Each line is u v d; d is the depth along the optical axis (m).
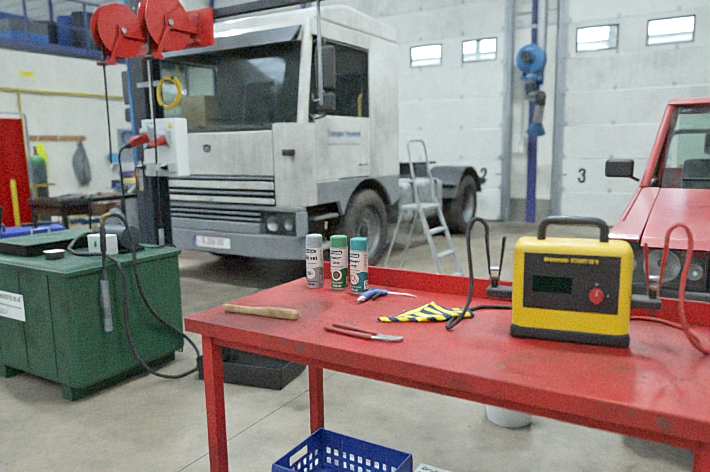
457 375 1.355
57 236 3.775
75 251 3.515
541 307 1.543
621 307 1.474
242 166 5.586
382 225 6.736
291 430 2.925
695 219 2.648
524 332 1.570
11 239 3.678
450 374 1.364
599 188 9.690
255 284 6.071
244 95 7.796
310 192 5.428
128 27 4.373
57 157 11.647
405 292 2.095
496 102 10.370
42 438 2.885
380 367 1.465
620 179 9.503
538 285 1.536
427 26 10.828
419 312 1.826
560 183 10.003
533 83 9.728
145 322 3.582
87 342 3.246
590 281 1.488
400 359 1.439
